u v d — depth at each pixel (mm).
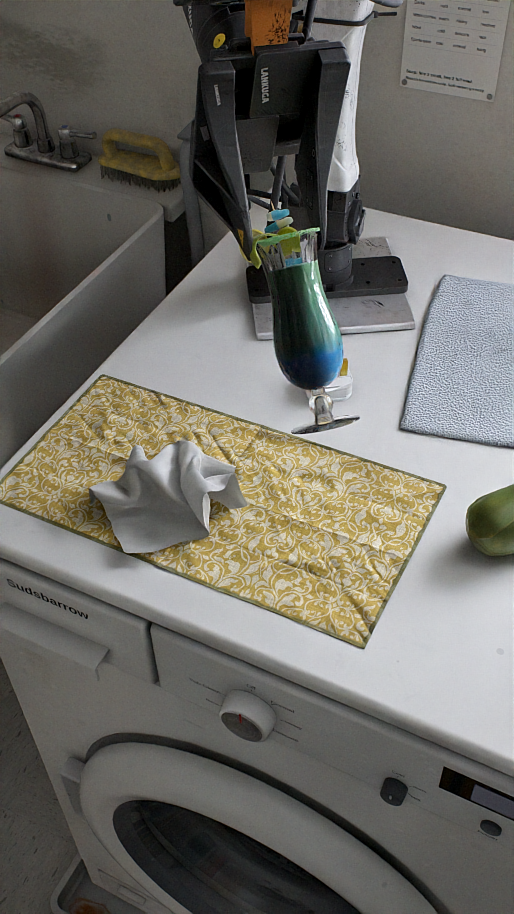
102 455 962
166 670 878
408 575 843
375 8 1283
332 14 912
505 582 835
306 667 777
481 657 780
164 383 1045
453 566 849
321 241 630
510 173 1349
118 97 1583
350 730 787
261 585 838
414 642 792
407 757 772
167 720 970
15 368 1296
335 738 809
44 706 1115
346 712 775
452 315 1113
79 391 1039
